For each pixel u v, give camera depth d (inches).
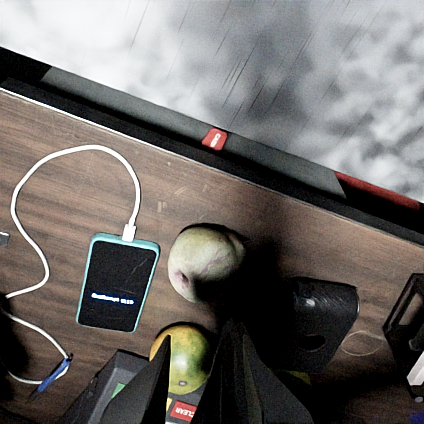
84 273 18.99
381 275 19.15
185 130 19.82
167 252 18.37
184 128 19.94
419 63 12.36
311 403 24.44
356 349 21.89
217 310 20.30
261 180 17.03
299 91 12.79
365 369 22.78
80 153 15.80
